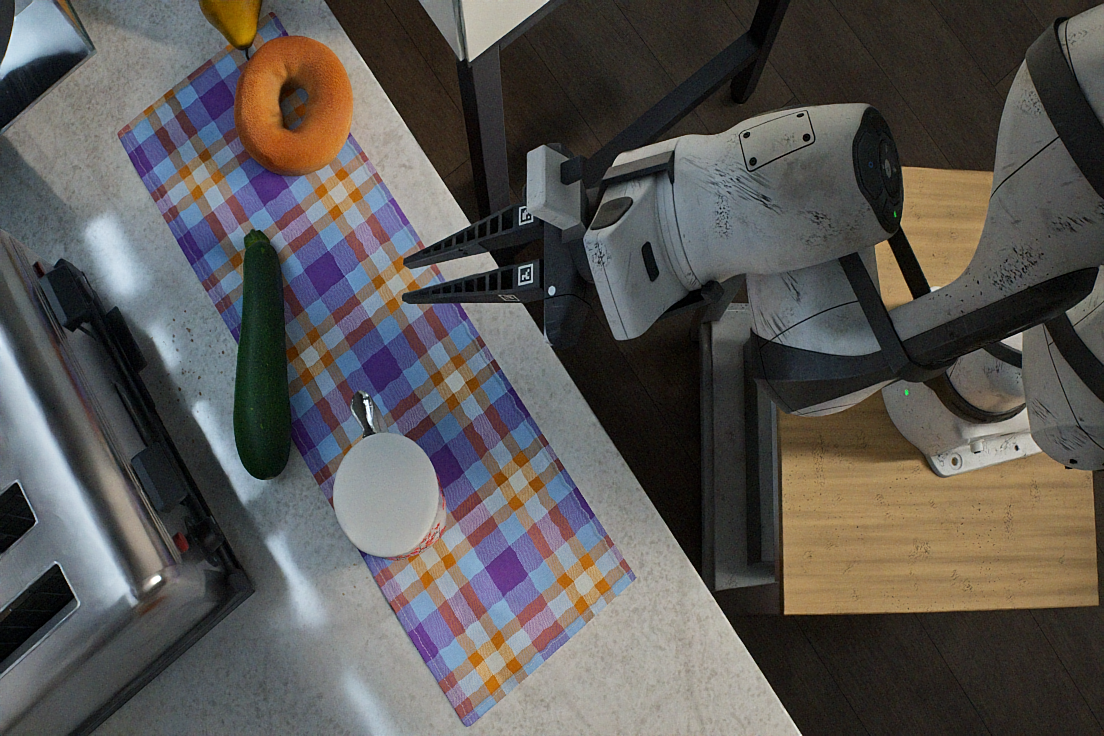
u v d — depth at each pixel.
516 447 0.892
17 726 0.669
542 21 1.900
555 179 0.621
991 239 0.556
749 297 0.714
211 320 0.912
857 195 0.576
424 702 0.855
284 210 0.930
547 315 0.687
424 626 0.865
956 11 1.910
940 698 1.684
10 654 0.737
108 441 0.718
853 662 1.696
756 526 1.512
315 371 0.903
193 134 0.943
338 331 0.910
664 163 0.619
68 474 0.685
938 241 1.123
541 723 0.852
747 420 1.594
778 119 0.605
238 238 0.925
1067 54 0.497
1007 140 0.533
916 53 1.893
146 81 0.954
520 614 0.867
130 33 0.964
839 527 1.068
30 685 0.660
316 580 0.872
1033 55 0.518
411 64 1.884
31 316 0.719
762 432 1.512
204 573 0.764
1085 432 0.712
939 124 1.867
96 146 0.943
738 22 1.901
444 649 0.862
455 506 0.883
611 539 0.879
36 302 0.733
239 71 0.954
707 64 1.650
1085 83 0.485
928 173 1.138
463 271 0.920
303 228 0.927
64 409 0.700
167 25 0.965
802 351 0.670
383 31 1.896
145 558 0.684
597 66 1.883
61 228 0.928
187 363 0.905
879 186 0.582
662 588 0.872
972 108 1.874
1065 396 0.720
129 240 0.926
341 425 0.895
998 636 1.702
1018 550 1.063
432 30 1.896
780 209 0.593
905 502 1.072
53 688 0.668
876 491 1.074
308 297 0.915
